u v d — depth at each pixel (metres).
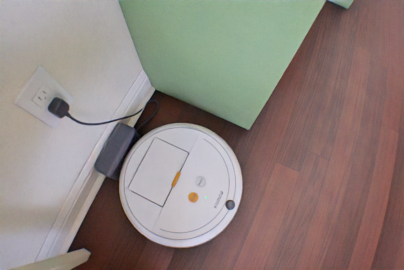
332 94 0.780
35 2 0.272
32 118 0.359
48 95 0.367
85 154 0.570
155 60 0.594
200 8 0.368
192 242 0.553
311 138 0.728
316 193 0.673
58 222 0.548
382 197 0.668
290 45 0.355
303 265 0.608
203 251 0.620
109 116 0.611
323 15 0.901
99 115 0.562
